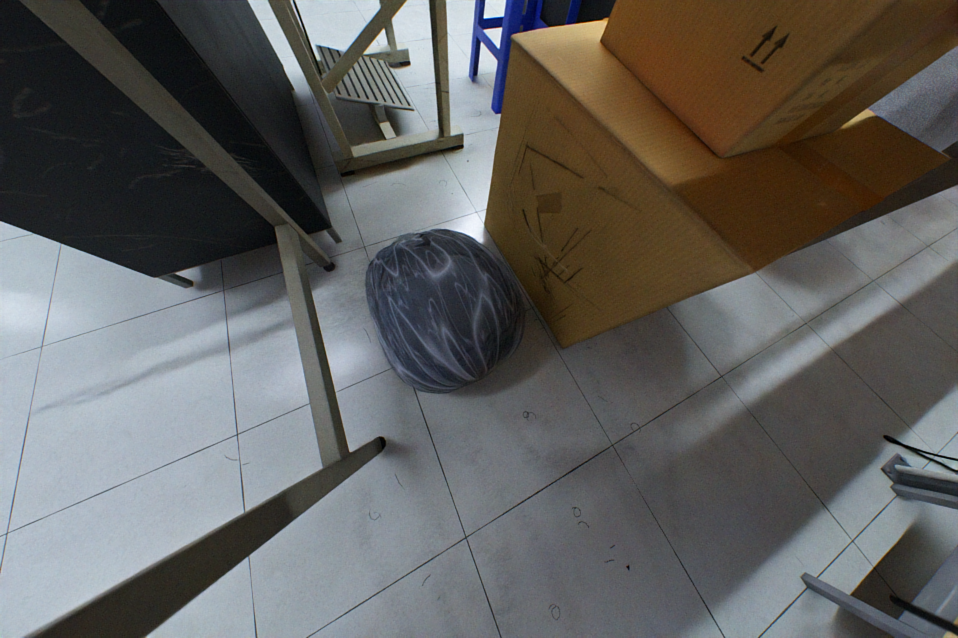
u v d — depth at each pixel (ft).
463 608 1.236
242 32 1.592
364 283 1.904
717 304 2.048
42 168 0.982
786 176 0.779
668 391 1.735
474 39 2.748
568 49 1.007
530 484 1.462
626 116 0.852
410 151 2.381
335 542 1.301
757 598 1.328
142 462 1.378
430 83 3.028
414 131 2.652
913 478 1.562
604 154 0.871
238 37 1.464
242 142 1.177
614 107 0.868
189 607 1.174
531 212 1.427
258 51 1.806
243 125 1.124
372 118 2.690
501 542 1.348
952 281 2.329
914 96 1.531
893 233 2.534
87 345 1.596
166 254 1.498
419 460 1.471
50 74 0.809
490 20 2.713
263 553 1.265
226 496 1.345
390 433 1.517
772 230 0.679
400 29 3.505
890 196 1.114
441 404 1.601
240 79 1.216
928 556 1.456
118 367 1.558
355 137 2.551
